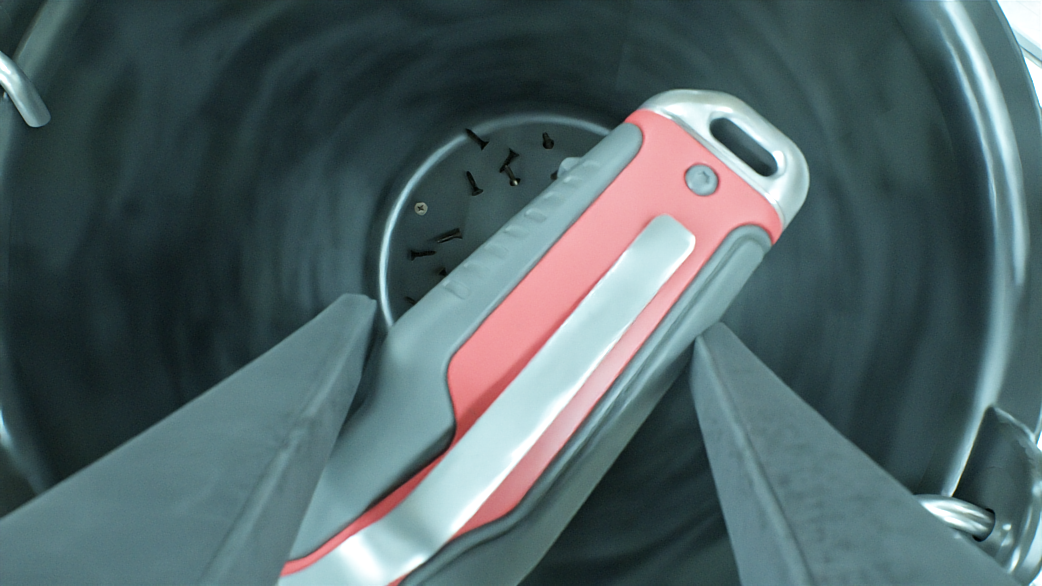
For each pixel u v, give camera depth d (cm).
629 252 10.3
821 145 27.7
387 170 44.6
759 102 30.7
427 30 35.1
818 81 26.0
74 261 25.6
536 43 37.8
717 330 10.5
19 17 21.8
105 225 26.8
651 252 10.3
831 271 28.7
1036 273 19.0
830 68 24.9
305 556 8.8
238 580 6.1
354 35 33.0
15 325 23.4
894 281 24.2
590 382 9.8
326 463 8.7
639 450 40.1
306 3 29.6
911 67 21.1
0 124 22.5
